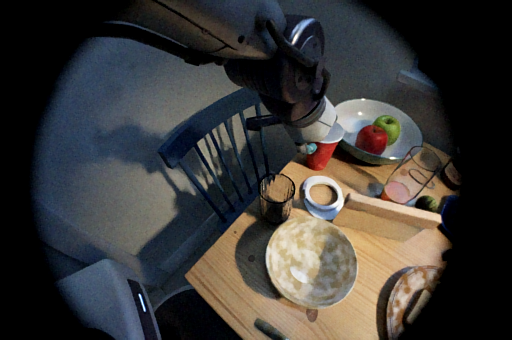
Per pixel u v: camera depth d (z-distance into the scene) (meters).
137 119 0.521
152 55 0.461
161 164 0.666
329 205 0.397
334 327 0.282
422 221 0.267
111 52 0.385
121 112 0.477
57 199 0.441
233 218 0.737
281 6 0.539
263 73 0.132
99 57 0.371
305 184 0.445
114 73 0.415
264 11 0.090
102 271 0.269
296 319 0.297
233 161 1.005
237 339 0.666
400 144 0.466
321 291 0.301
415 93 0.458
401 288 0.285
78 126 0.410
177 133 0.456
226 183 1.061
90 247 0.565
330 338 0.273
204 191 0.588
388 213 0.284
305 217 0.336
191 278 0.354
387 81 0.493
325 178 0.452
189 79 0.583
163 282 1.021
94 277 0.264
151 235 0.801
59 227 0.455
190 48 0.108
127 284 0.273
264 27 0.094
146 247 0.812
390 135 0.442
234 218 0.736
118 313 0.232
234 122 0.856
